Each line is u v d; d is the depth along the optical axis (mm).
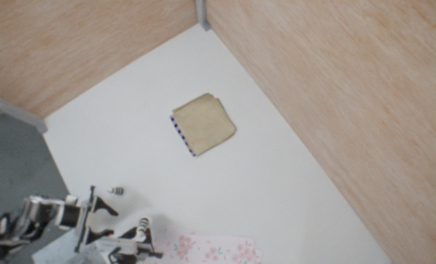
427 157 450
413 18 333
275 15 633
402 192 575
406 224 631
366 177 688
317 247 853
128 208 900
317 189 909
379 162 596
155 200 908
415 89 396
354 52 473
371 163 629
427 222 550
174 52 1075
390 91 447
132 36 944
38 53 746
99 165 945
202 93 1021
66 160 952
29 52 723
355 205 849
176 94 1021
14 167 1667
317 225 874
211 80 1036
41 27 685
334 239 858
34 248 1516
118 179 930
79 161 950
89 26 787
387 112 483
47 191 1619
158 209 899
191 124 953
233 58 1063
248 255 842
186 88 1028
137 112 1003
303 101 771
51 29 710
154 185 923
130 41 959
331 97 629
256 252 848
